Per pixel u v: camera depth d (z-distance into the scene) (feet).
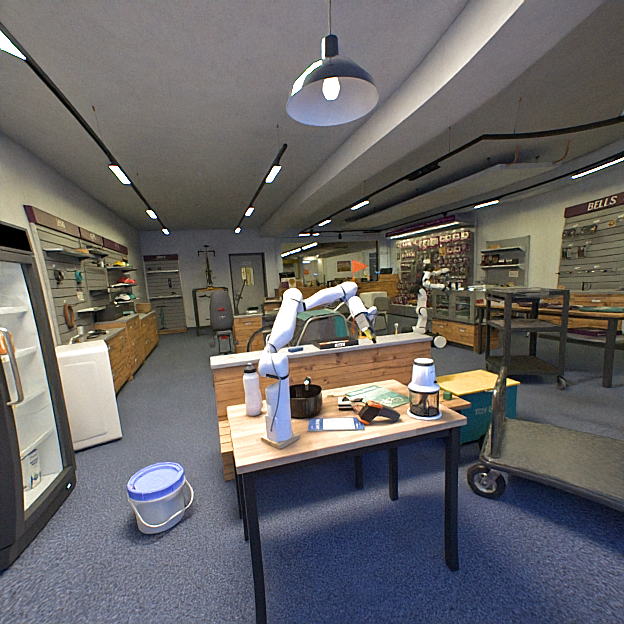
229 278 32.159
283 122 10.418
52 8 6.940
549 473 5.621
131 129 10.302
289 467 4.020
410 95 8.447
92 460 8.762
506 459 6.027
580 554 5.465
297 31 6.800
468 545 5.404
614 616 4.866
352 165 12.354
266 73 7.895
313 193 16.257
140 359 17.912
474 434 8.357
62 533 6.396
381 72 8.190
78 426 9.090
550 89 10.464
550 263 19.752
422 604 4.575
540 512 6.100
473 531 5.666
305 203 18.397
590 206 17.742
